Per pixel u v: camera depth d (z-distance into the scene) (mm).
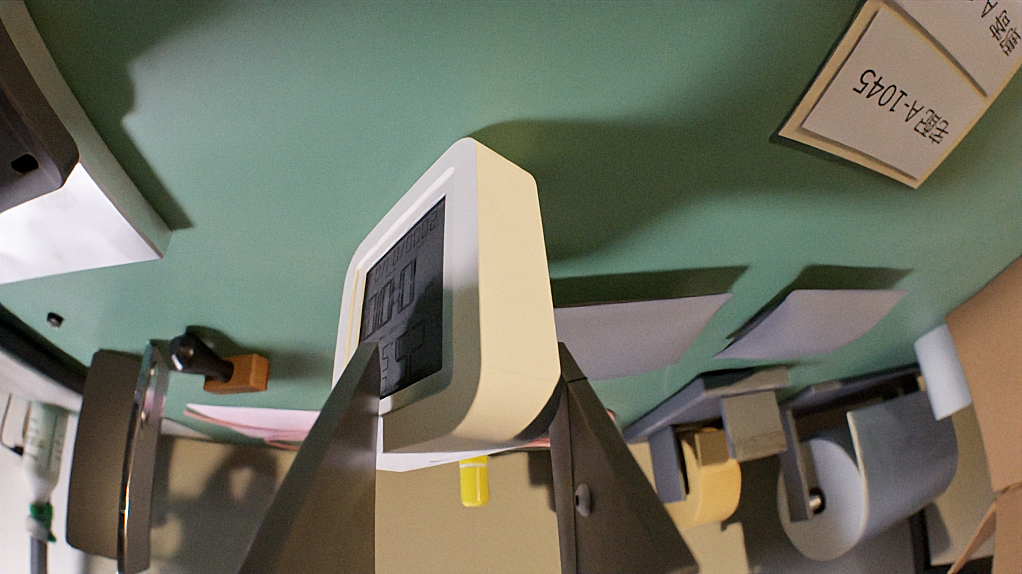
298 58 86
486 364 77
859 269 197
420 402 88
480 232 91
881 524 366
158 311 183
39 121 56
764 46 88
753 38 87
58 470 373
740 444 297
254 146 107
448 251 101
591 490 66
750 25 83
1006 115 86
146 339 211
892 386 548
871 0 68
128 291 163
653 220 153
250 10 71
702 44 90
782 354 223
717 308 182
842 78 92
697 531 583
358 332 135
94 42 61
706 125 114
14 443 420
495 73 98
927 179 128
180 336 194
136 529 168
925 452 393
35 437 347
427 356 97
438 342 95
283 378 275
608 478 58
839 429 464
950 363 307
